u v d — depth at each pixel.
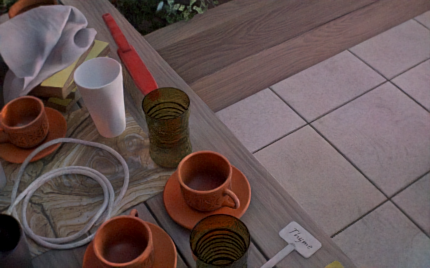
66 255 0.801
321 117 2.101
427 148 1.949
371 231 1.718
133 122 0.990
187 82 1.941
